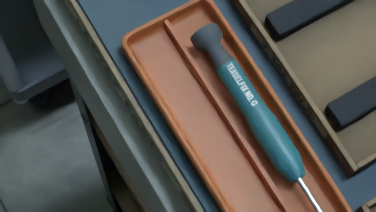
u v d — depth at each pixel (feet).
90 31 1.359
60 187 3.927
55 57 3.640
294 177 1.220
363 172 1.274
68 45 1.440
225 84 1.277
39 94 3.850
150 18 1.364
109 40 1.347
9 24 3.696
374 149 1.279
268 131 1.233
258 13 1.361
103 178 3.401
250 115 1.250
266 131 1.234
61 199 3.905
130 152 1.372
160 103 1.270
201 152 1.270
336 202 1.238
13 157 3.975
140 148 1.369
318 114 1.267
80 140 4.017
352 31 1.354
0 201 3.891
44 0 1.469
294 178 1.220
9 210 3.876
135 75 1.325
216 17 1.339
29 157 3.978
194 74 1.318
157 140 1.293
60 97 4.097
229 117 1.272
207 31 1.285
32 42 3.665
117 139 1.467
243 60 1.320
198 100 1.302
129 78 1.323
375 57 1.338
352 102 1.279
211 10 1.345
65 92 4.108
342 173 1.273
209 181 1.227
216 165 1.263
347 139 1.284
